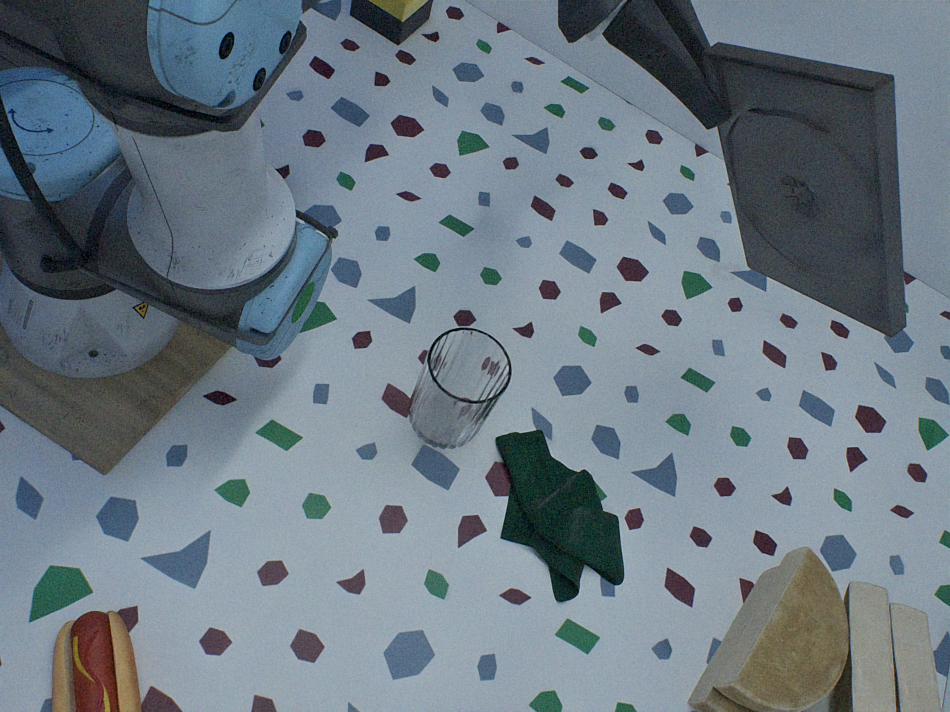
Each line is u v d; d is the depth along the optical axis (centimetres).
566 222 81.8
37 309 54.0
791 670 57.8
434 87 86.7
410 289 72.5
